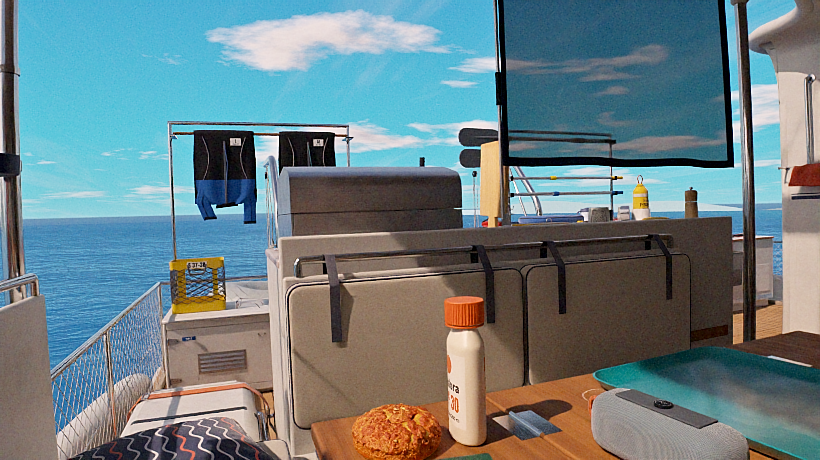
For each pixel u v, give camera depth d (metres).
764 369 0.732
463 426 0.548
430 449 0.527
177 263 2.756
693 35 1.746
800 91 2.844
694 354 0.808
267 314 2.771
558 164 1.535
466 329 0.555
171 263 2.747
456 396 0.555
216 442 0.921
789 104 2.912
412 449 0.510
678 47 1.667
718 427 0.421
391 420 0.540
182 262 2.765
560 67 1.526
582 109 1.532
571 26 1.523
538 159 1.535
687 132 1.682
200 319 2.649
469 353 0.542
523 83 1.520
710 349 0.819
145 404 1.716
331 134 3.218
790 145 2.922
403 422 0.536
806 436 0.511
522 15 1.518
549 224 1.697
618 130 1.645
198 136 2.940
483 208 1.838
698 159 1.740
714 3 1.789
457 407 0.554
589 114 1.539
